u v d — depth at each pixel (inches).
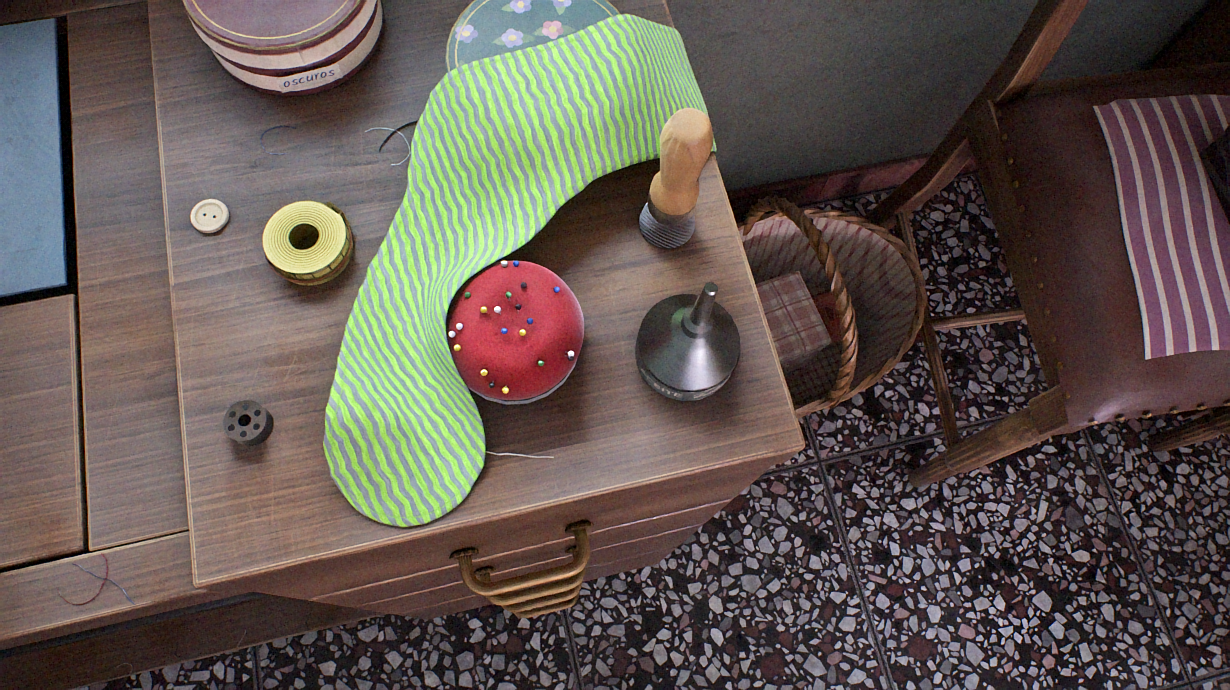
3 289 18.10
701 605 45.60
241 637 41.11
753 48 38.21
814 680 44.63
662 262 18.35
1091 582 47.01
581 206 18.70
